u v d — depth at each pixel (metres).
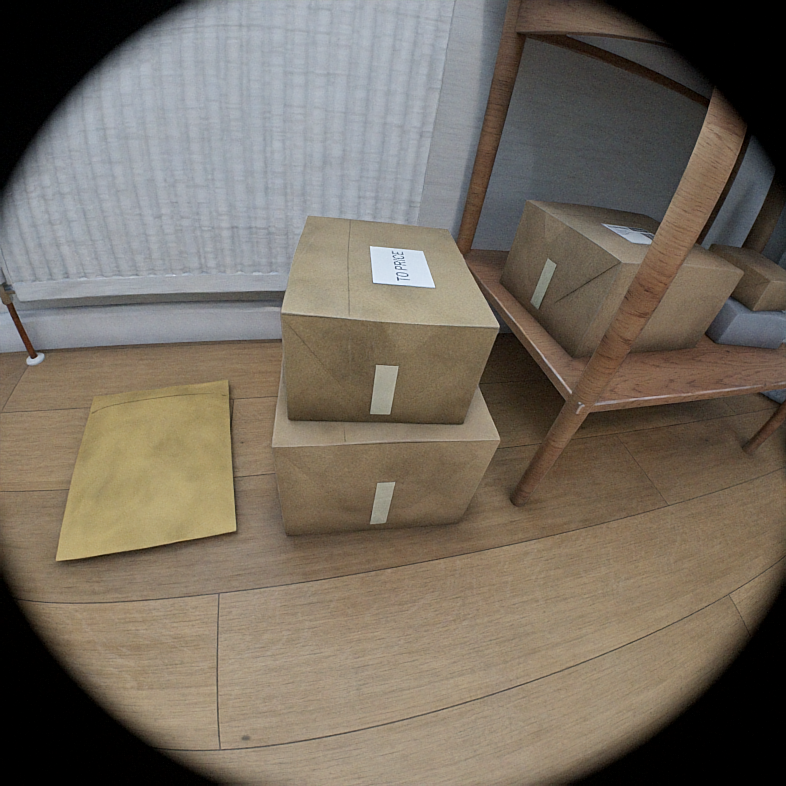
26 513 0.509
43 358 0.758
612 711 0.425
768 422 0.778
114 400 0.678
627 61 0.599
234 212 0.658
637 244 0.521
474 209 0.745
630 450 0.794
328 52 0.524
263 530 0.564
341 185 0.669
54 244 0.604
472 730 0.405
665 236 0.342
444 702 0.426
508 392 0.885
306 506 0.512
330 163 0.639
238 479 0.623
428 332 0.377
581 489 0.700
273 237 0.706
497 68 0.586
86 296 0.680
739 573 0.590
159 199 0.605
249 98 0.542
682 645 0.494
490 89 0.617
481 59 0.627
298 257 0.438
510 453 0.745
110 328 0.796
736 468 0.792
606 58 0.593
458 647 0.478
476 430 0.479
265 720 0.387
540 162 0.784
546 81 0.671
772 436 0.899
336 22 0.499
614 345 0.423
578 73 0.669
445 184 0.777
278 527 0.572
